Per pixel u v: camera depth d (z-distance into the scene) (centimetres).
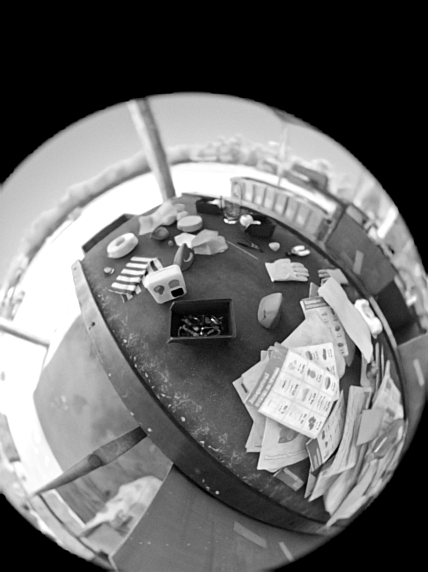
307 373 22.4
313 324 29.0
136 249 59.4
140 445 106.0
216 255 49.6
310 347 25.8
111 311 49.4
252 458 28.0
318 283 39.7
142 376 40.1
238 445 30.2
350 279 35.2
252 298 42.0
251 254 47.7
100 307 51.4
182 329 41.7
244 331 39.3
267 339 37.6
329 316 28.8
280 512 14.0
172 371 39.2
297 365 23.8
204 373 37.7
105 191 1915.3
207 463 27.0
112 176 1577.4
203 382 37.1
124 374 37.4
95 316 46.0
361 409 17.4
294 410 21.3
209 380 37.0
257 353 36.9
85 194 1577.8
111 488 87.7
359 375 25.8
